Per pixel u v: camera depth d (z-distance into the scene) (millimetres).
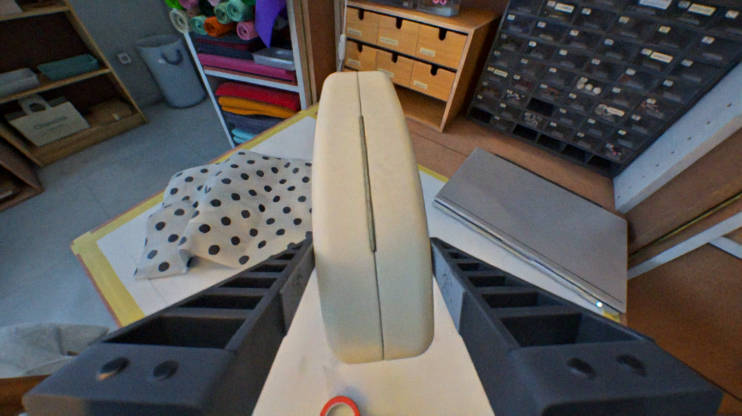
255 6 573
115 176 1441
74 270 1037
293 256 105
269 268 94
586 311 61
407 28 519
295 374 270
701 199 325
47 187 1344
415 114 664
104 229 376
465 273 85
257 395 58
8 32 1260
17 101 1401
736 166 297
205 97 2152
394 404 257
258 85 846
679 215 352
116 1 1573
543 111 578
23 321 882
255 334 59
